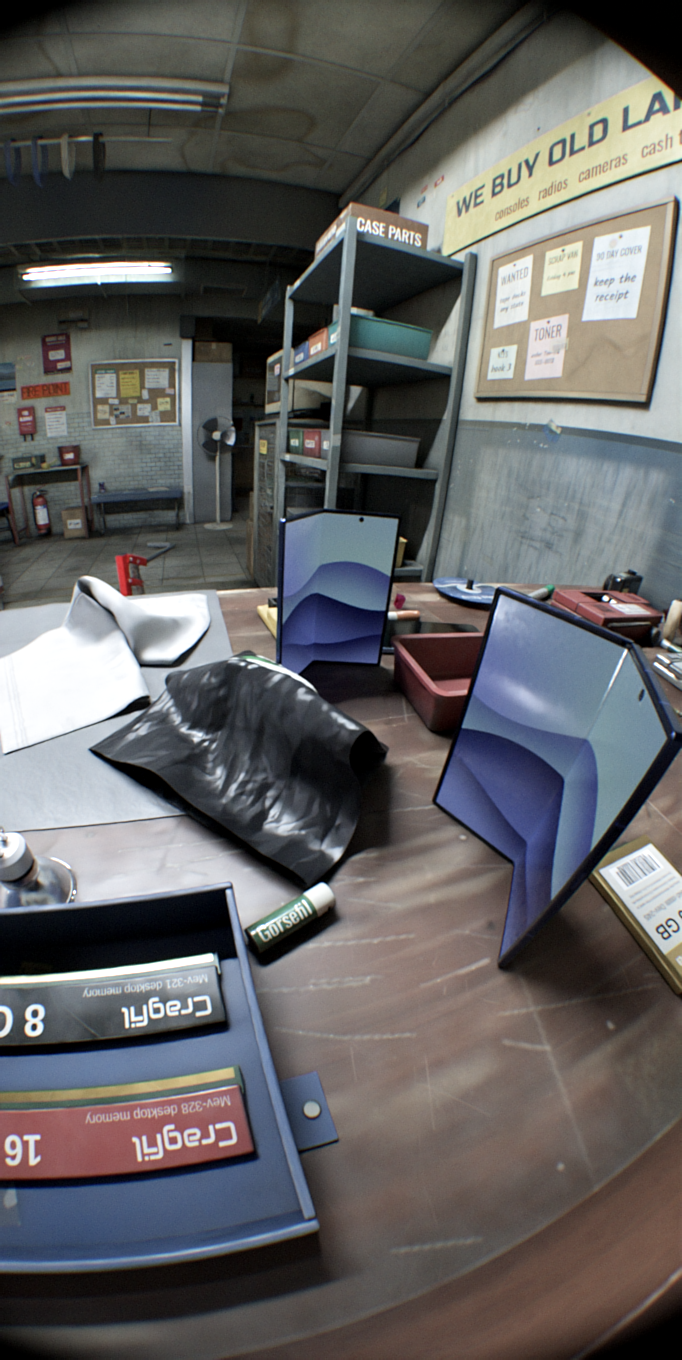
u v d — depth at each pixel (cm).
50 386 329.3
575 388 80.5
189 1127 11.1
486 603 64.3
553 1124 11.6
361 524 36.1
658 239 47.2
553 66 41.3
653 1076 12.5
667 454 65.0
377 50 61.0
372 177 133.3
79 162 114.1
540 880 17.6
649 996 15.9
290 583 34.0
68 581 278.8
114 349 330.8
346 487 208.3
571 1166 10.0
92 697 35.2
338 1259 7.9
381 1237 8.5
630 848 23.8
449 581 68.0
